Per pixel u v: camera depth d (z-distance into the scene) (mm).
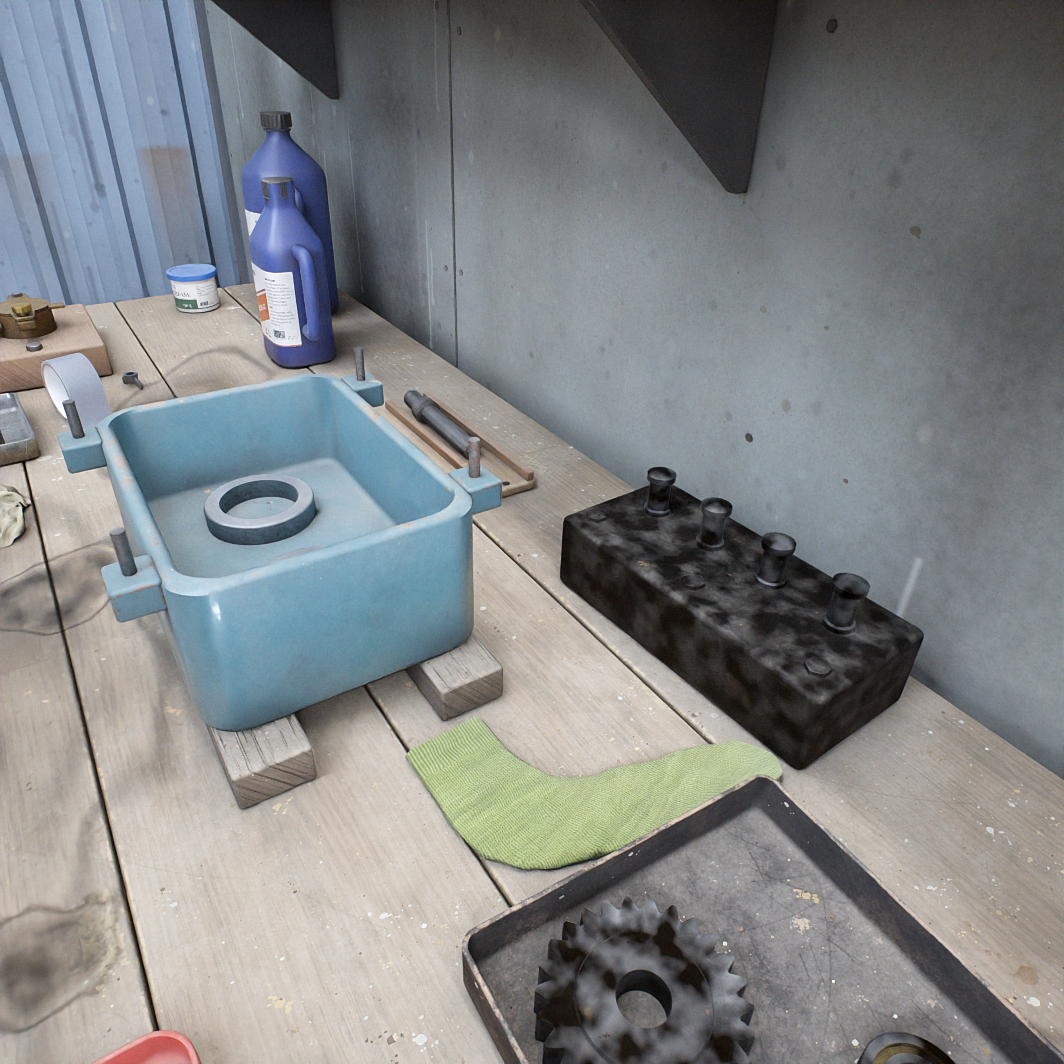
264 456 702
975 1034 382
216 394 655
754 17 559
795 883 449
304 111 1391
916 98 506
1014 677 561
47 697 558
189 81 1972
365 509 668
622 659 611
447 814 481
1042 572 523
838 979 404
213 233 2169
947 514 569
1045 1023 390
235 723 489
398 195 1171
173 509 660
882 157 536
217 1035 377
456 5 909
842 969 408
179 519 648
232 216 2048
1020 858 469
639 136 722
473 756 516
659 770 511
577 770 518
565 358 923
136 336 1189
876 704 545
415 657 545
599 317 848
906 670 550
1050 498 505
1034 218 468
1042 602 529
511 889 446
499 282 1000
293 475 714
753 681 523
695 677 573
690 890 443
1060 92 439
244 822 477
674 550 614
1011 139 466
